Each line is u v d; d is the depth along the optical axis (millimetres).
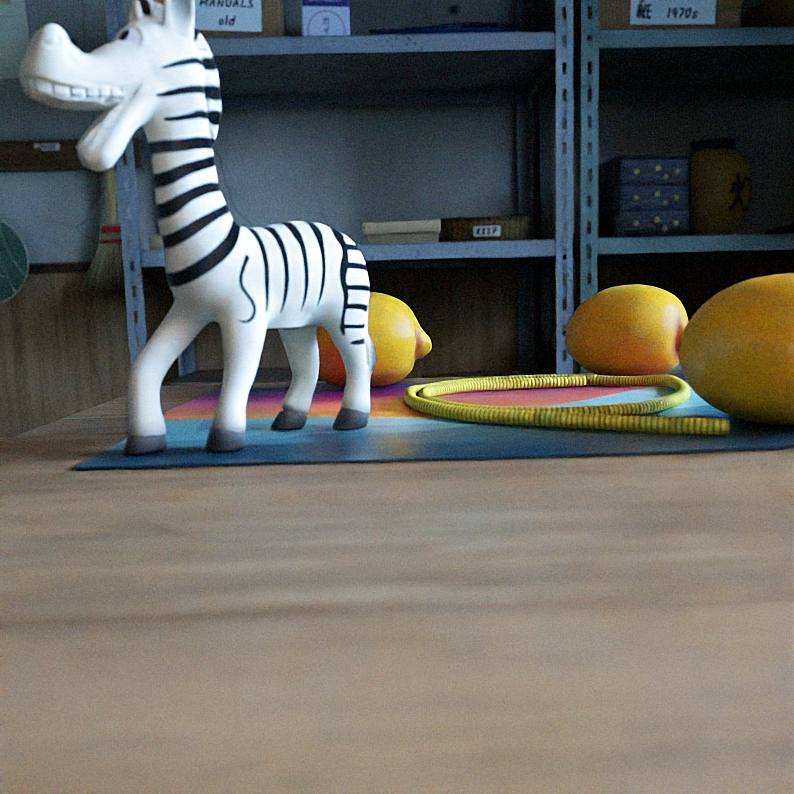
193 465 318
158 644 149
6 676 138
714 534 208
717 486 259
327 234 372
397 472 295
